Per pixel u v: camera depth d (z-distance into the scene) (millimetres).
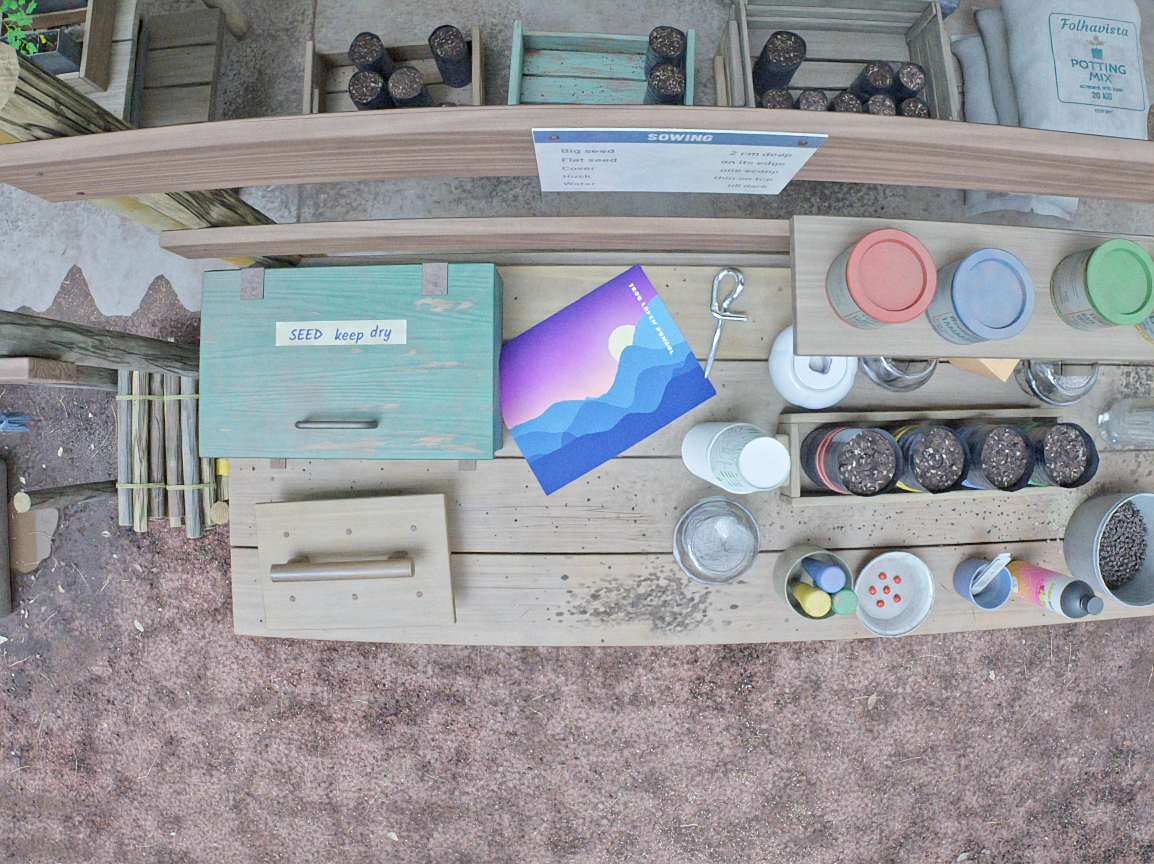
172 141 537
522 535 1104
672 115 537
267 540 1034
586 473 1106
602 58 1895
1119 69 1482
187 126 537
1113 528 1085
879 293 756
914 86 1567
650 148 569
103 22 1248
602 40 1836
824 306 830
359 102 1710
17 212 1900
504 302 1111
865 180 637
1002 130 537
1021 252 831
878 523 1104
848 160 588
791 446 1038
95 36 1228
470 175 640
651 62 1774
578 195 1898
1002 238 831
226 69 1907
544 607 1102
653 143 558
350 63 1891
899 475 924
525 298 1111
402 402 957
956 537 1103
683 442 1101
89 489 1580
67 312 1898
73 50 1190
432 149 573
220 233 853
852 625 1100
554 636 1101
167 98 1698
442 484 1105
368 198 1898
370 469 1106
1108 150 537
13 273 1896
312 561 1033
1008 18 1581
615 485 1105
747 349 1109
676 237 869
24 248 1897
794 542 1103
